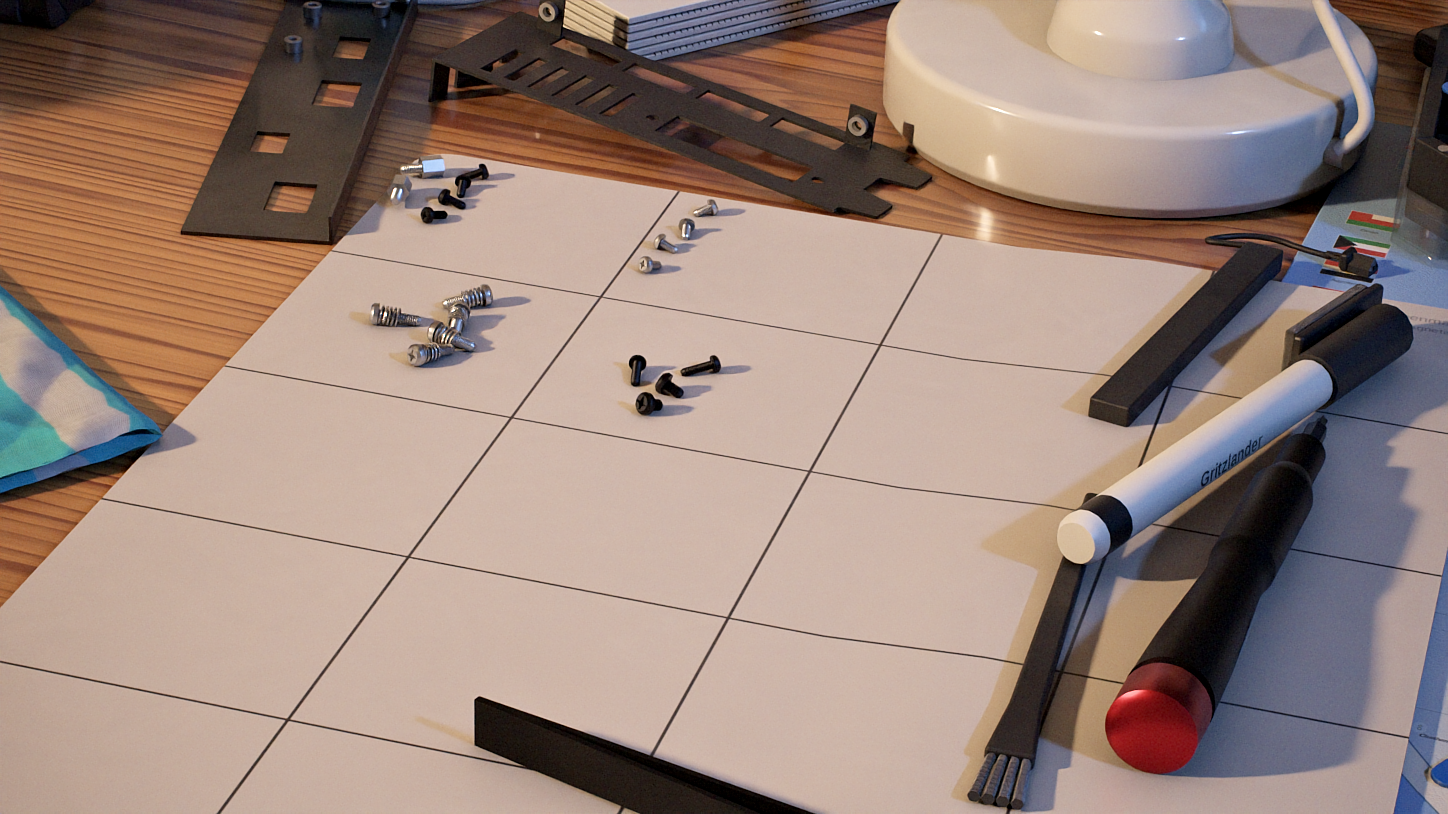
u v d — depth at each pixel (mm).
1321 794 606
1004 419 724
